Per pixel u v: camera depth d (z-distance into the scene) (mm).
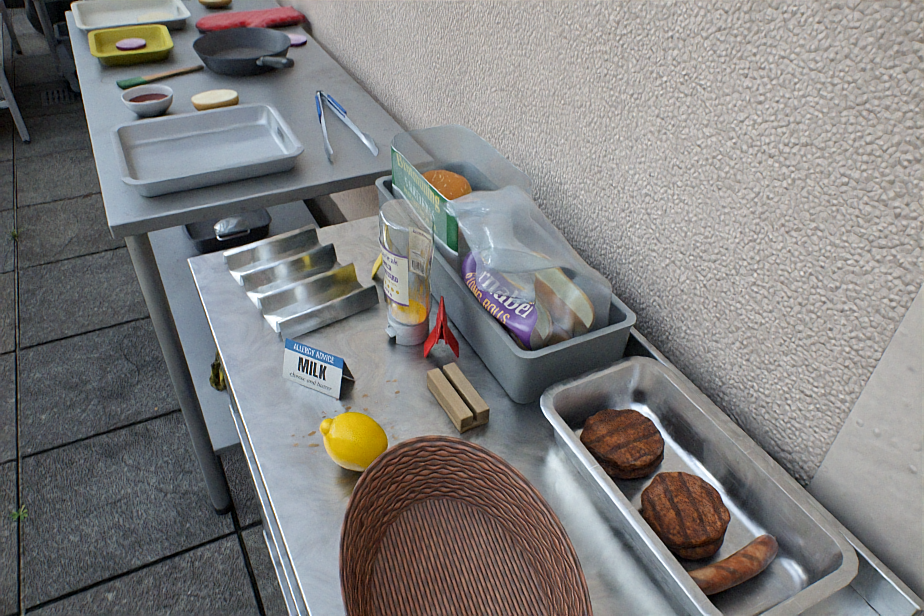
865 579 662
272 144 1388
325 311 955
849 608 662
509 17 1039
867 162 592
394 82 1531
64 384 2040
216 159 1331
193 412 1479
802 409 730
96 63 1714
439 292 988
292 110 1528
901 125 558
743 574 660
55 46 3829
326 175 1301
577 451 719
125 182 1179
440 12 1239
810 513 668
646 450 761
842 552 636
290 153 1280
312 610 645
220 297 1005
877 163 584
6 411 1952
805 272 680
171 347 1359
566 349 825
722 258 776
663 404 823
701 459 782
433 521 719
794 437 751
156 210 1186
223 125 1434
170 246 2225
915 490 632
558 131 1002
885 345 623
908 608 626
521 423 833
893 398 627
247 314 977
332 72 1714
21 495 1741
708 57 717
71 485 1765
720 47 700
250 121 1455
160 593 1548
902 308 599
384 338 946
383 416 835
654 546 635
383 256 862
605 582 676
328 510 730
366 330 958
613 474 761
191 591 1554
